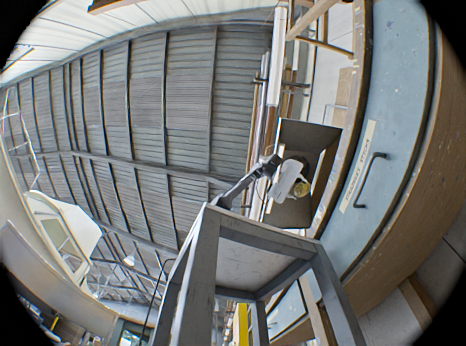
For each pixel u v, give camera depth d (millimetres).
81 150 5715
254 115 2797
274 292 454
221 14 2815
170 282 421
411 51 143
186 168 4955
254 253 410
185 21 2915
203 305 163
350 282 308
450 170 177
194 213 5630
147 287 10101
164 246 6638
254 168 806
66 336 1280
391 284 390
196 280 191
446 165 172
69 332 1410
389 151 235
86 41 3046
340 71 1079
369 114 286
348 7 782
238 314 2225
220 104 4058
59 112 4840
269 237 347
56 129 5078
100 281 9956
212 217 321
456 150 157
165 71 3870
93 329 622
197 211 5558
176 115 4375
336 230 384
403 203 206
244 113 4046
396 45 171
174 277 410
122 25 2766
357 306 443
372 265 282
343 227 357
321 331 314
